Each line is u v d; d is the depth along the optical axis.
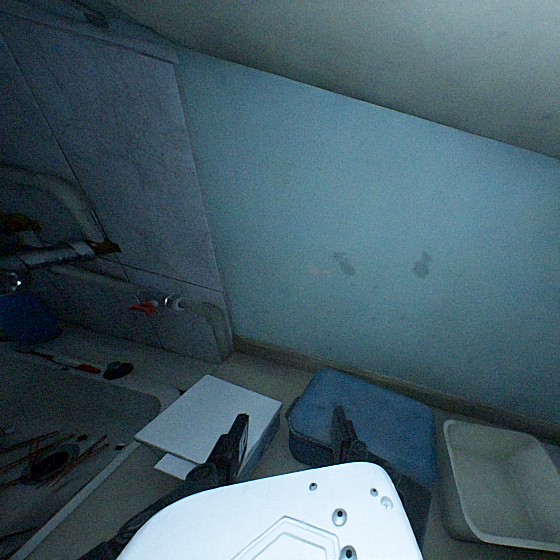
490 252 0.277
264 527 0.070
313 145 0.240
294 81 0.212
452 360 0.397
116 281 0.378
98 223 0.333
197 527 0.068
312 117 0.226
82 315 0.477
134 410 0.451
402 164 0.237
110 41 0.207
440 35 0.095
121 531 0.079
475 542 0.295
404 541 0.072
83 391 0.440
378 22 0.099
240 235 0.316
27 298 0.435
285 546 0.066
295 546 0.066
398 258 0.300
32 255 0.275
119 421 0.477
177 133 0.246
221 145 0.253
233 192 0.282
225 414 0.285
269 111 0.228
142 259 0.359
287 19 0.116
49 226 0.349
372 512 0.079
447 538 0.291
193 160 0.261
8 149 0.286
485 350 0.371
